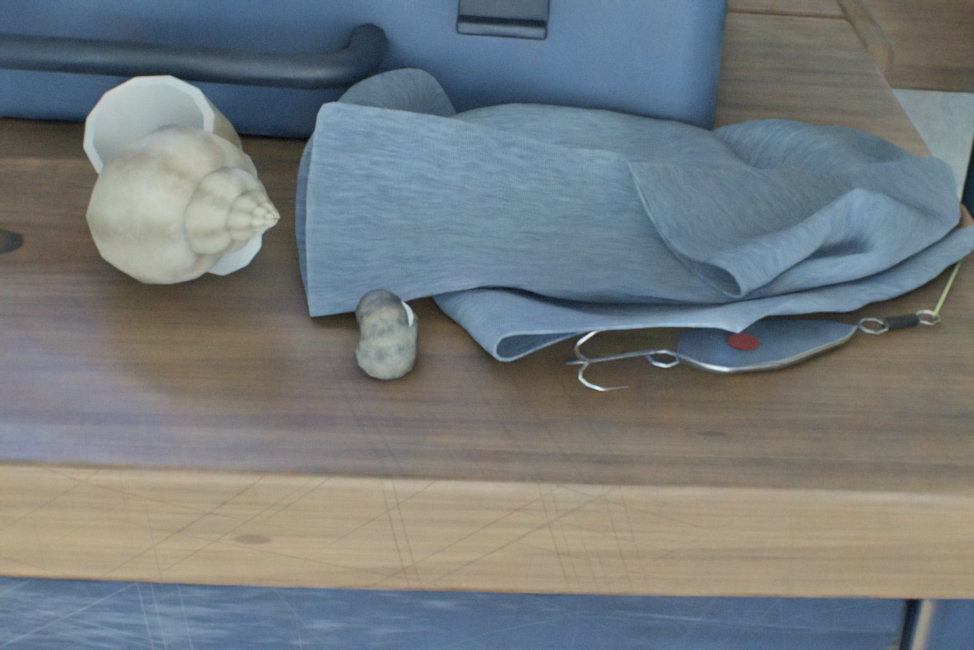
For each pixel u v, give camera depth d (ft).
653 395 1.435
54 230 1.609
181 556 1.337
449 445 1.356
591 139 1.692
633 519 1.341
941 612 1.518
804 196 1.666
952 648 1.536
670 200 1.612
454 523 1.335
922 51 2.737
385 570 1.351
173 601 1.493
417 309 1.528
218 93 1.769
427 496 1.324
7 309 1.485
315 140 1.574
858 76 2.053
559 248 1.586
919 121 2.866
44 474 1.302
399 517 1.331
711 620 1.528
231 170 1.450
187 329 1.476
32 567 1.336
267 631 1.511
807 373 1.479
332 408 1.389
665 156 1.702
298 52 1.747
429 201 1.595
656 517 1.342
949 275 1.645
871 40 2.463
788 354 1.484
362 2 1.722
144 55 1.637
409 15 1.725
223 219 1.440
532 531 1.342
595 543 1.349
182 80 1.647
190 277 1.507
